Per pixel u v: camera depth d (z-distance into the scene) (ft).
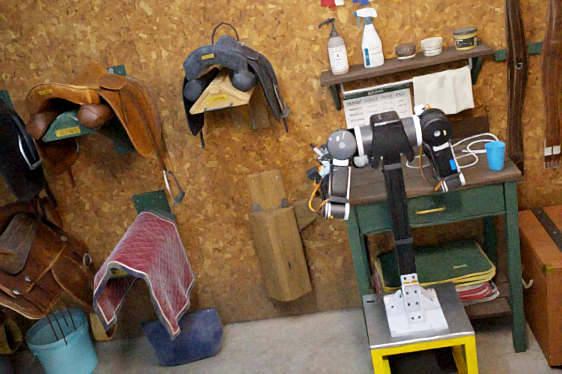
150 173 9.196
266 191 9.082
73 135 7.120
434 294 7.188
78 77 7.618
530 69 8.069
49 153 7.688
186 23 8.186
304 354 9.117
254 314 10.161
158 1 8.092
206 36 8.239
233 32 8.186
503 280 8.561
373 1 7.866
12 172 7.960
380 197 7.268
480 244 9.241
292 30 8.110
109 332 9.449
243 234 9.518
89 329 10.593
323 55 8.218
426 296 7.063
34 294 8.149
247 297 10.025
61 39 8.423
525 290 8.335
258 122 8.627
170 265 8.622
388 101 8.395
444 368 7.047
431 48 7.623
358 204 7.332
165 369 9.531
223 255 9.714
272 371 8.914
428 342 6.551
